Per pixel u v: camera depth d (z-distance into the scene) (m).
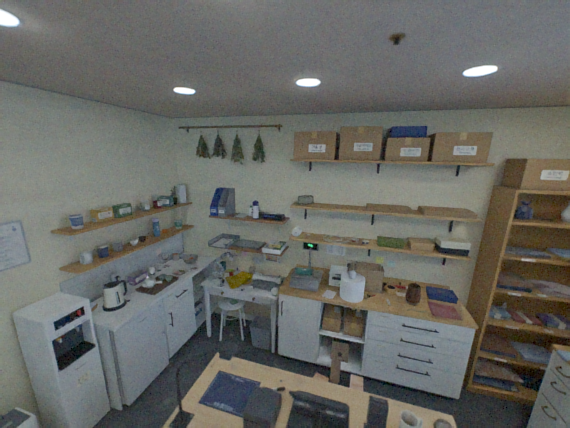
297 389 1.424
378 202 2.581
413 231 2.546
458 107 2.158
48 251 1.924
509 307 2.430
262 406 1.186
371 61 1.182
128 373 2.127
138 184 2.661
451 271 2.528
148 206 2.622
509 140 2.152
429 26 0.864
